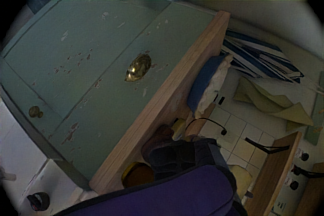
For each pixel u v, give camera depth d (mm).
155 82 408
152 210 70
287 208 766
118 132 368
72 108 406
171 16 495
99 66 447
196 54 407
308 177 802
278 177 648
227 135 938
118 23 520
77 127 383
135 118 377
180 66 398
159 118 382
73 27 543
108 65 445
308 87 1009
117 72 432
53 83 454
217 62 466
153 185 85
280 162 704
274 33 1199
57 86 448
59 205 280
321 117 904
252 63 1066
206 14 485
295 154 715
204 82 462
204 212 76
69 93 424
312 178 770
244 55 1060
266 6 1059
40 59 502
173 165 204
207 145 150
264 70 1043
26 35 575
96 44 493
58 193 289
